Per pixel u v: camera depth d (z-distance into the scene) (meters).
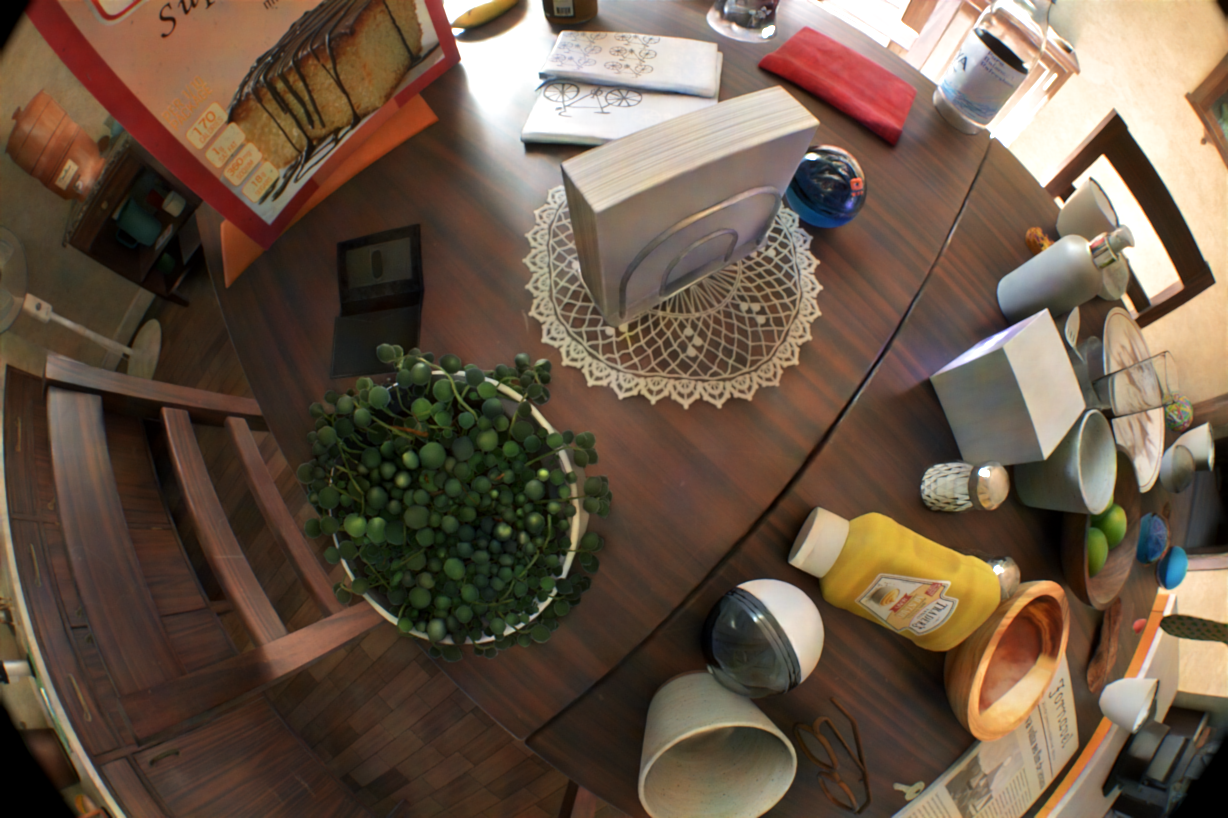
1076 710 0.182
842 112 0.364
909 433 0.278
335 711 0.811
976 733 0.157
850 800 0.170
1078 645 0.210
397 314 0.296
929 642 0.190
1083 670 0.198
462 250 0.316
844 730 0.220
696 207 0.217
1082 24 0.443
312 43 0.221
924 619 0.189
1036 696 0.158
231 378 1.071
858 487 0.269
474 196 0.329
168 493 0.954
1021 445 0.205
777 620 0.188
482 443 0.166
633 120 0.336
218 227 0.337
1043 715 0.187
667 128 0.188
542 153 0.340
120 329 1.038
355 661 0.864
